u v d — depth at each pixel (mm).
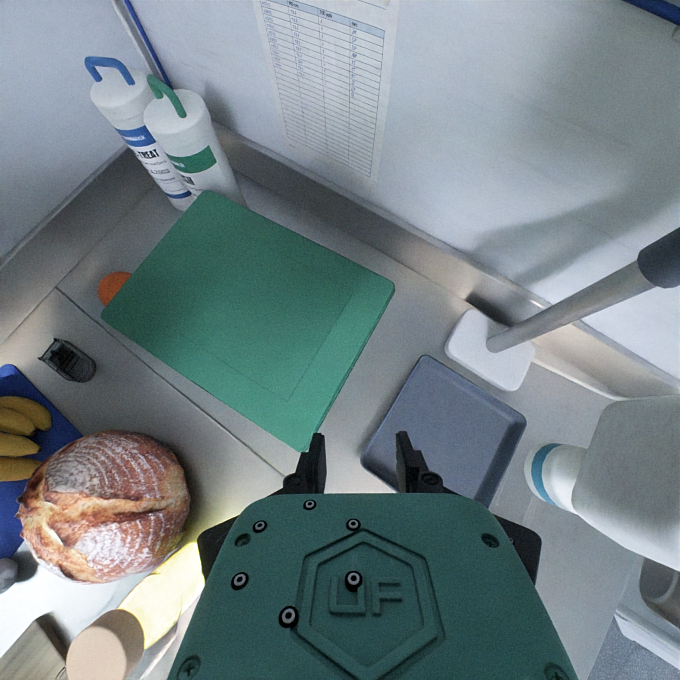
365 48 288
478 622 65
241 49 378
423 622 66
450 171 352
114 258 580
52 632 387
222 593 77
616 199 264
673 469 113
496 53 231
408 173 393
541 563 407
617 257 309
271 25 324
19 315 531
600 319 394
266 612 70
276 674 57
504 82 244
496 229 381
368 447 456
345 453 462
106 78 389
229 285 389
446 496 107
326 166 476
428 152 348
